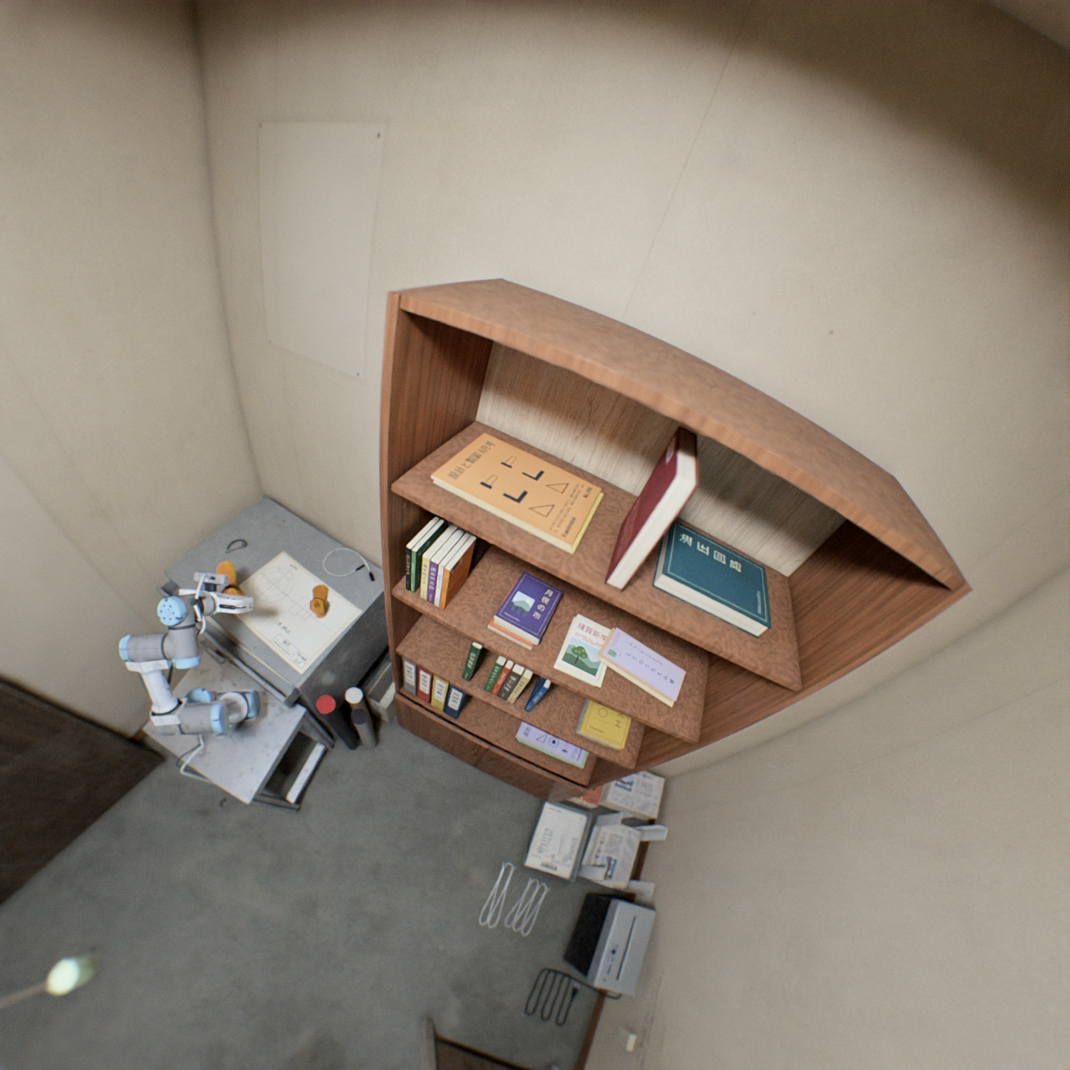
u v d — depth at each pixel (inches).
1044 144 7.90
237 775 33.81
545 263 22.67
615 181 17.89
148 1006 22.32
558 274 22.89
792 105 11.96
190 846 37.81
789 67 10.84
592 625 35.51
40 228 15.07
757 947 26.09
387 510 24.94
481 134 18.01
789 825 33.98
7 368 17.26
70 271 18.53
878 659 31.19
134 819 36.49
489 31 13.54
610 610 37.58
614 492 29.97
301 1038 26.23
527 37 13.41
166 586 41.19
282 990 29.60
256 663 41.33
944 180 10.96
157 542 40.17
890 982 14.63
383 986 34.02
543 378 27.49
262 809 46.18
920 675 28.60
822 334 18.84
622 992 32.46
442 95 16.73
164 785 41.84
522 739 49.35
